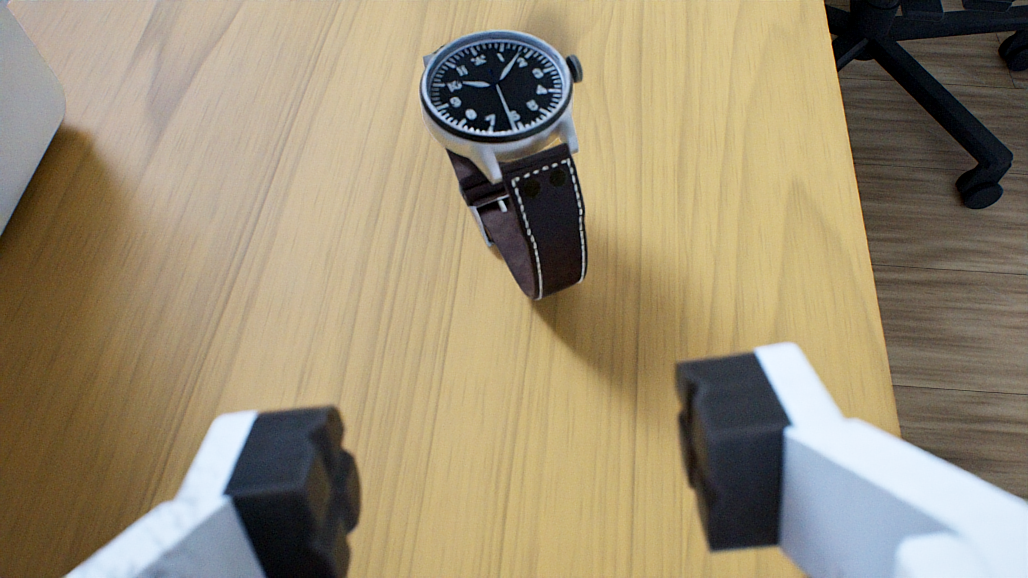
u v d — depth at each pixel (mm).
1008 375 1027
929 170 1212
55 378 230
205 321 240
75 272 250
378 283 246
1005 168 1111
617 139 277
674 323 237
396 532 206
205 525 80
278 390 228
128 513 209
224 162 274
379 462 216
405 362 232
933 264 1120
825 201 261
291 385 228
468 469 214
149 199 266
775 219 257
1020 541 62
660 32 306
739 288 244
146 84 295
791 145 274
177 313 242
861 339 234
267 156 275
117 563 75
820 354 231
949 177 1204
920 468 72
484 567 201
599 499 209
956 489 69
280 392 227
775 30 305
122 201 265
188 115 286
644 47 301
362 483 213
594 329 237
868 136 1250
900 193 1189
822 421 80
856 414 221
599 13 312
